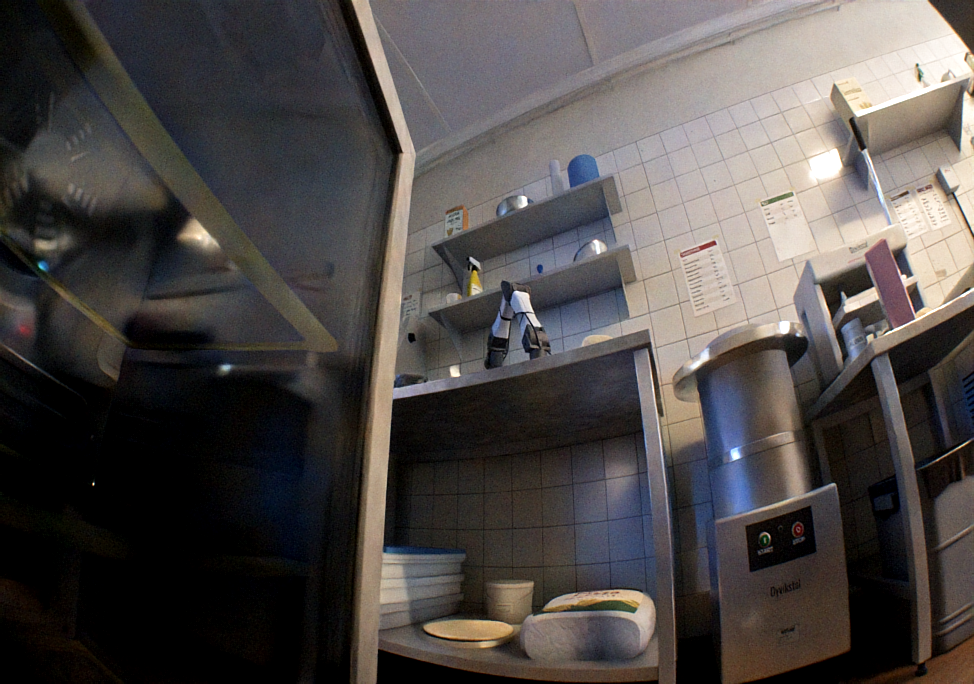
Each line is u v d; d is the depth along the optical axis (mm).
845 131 1389
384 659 1364
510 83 2648
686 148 1927
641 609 808
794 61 1697
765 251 1488
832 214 1332
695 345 1537
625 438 1554
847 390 809
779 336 887
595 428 1586
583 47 2393
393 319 380
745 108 1795
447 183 2878
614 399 1286
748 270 1510
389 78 411
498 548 1637
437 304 2447
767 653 602
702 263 1652
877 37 1371
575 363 1037
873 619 616
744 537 774
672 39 2232
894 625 447
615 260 1697
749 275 1499
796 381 1219
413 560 1312
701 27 2131
